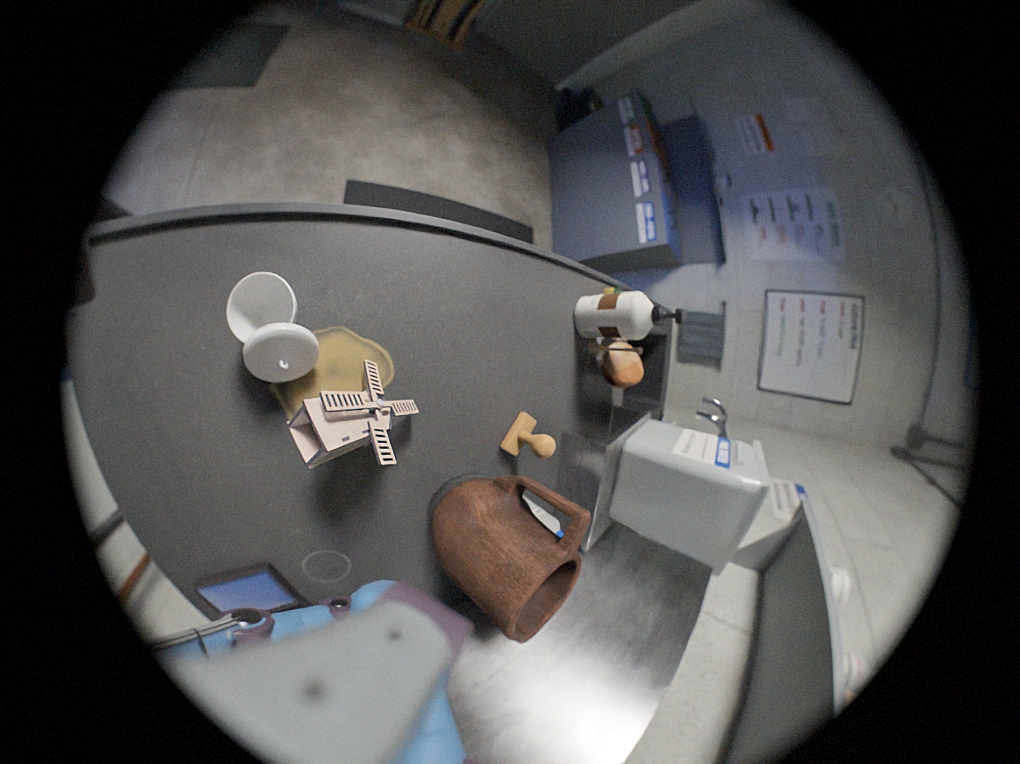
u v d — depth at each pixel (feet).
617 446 1.174
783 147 1.436
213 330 0.275
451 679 0.490
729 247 3.058
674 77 2.196
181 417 0.215
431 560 0.830
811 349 2.149
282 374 0.399
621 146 3.042
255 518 0.360
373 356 0.615
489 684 0.486
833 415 1.859
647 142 2.643
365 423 0.477
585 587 1.018
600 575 1.089
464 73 2.429
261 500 0.382
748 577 0.760
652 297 4.654
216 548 0.239
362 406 0.457
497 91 3.044
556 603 0.551
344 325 0.540
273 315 0.389
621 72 3.008
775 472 1.664
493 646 0.680
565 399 1.303
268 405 0.409
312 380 0.494
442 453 0.824
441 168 2.938
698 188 3.108
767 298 2.683
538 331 1.075
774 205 2.079
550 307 1.107
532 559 0.491
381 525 0.670
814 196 1.401
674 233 3.279
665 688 0.358
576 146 3.788
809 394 2.233
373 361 0.617
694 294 3.878
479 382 0.896
